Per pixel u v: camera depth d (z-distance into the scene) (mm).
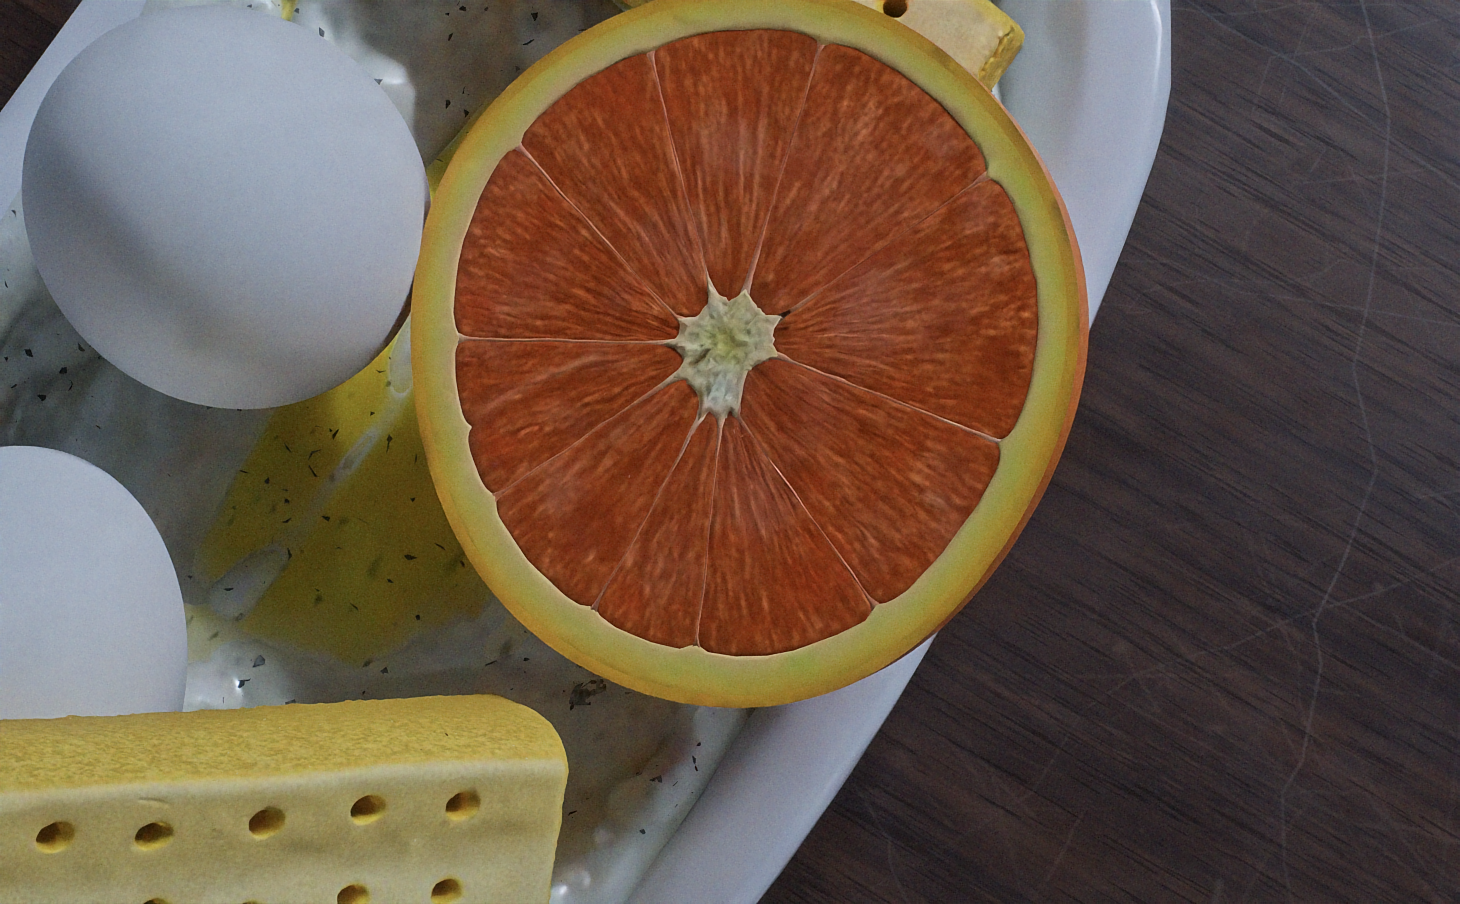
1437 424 445
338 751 359
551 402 377
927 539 363
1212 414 444
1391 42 456
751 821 396
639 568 374
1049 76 423
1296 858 432
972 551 361
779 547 368
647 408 373
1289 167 452
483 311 380
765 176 369
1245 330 447
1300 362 446
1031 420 359
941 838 431
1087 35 419
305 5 418
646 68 373
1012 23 398
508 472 379
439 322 381
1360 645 438
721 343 371
